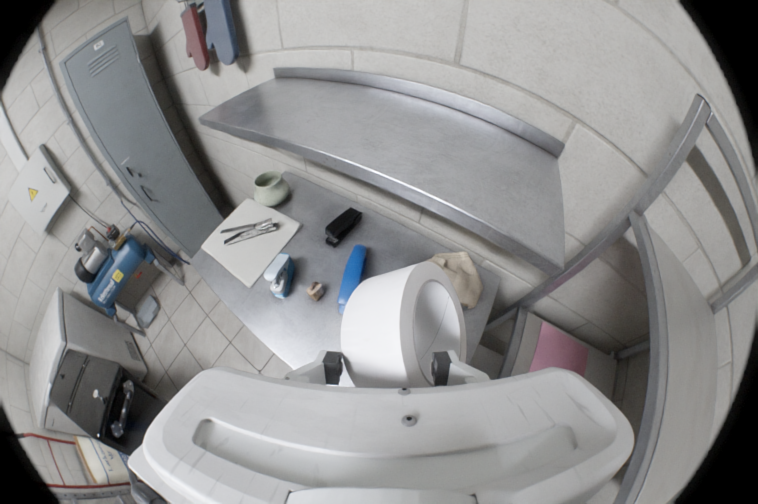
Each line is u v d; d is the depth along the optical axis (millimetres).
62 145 359
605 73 132
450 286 184
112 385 363
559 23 128
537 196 224
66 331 415
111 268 858
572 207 327
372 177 244
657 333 84
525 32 175
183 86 782
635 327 328
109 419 271
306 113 325
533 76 222
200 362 1156
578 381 62
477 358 759
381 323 125
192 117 999
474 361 754
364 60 363
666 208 154
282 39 391
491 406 69
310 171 769
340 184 730
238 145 933
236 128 323
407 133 283
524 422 55
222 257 612
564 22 121
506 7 159
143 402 483
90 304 845
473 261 631
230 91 645
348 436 62
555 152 281
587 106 192
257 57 465
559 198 225
